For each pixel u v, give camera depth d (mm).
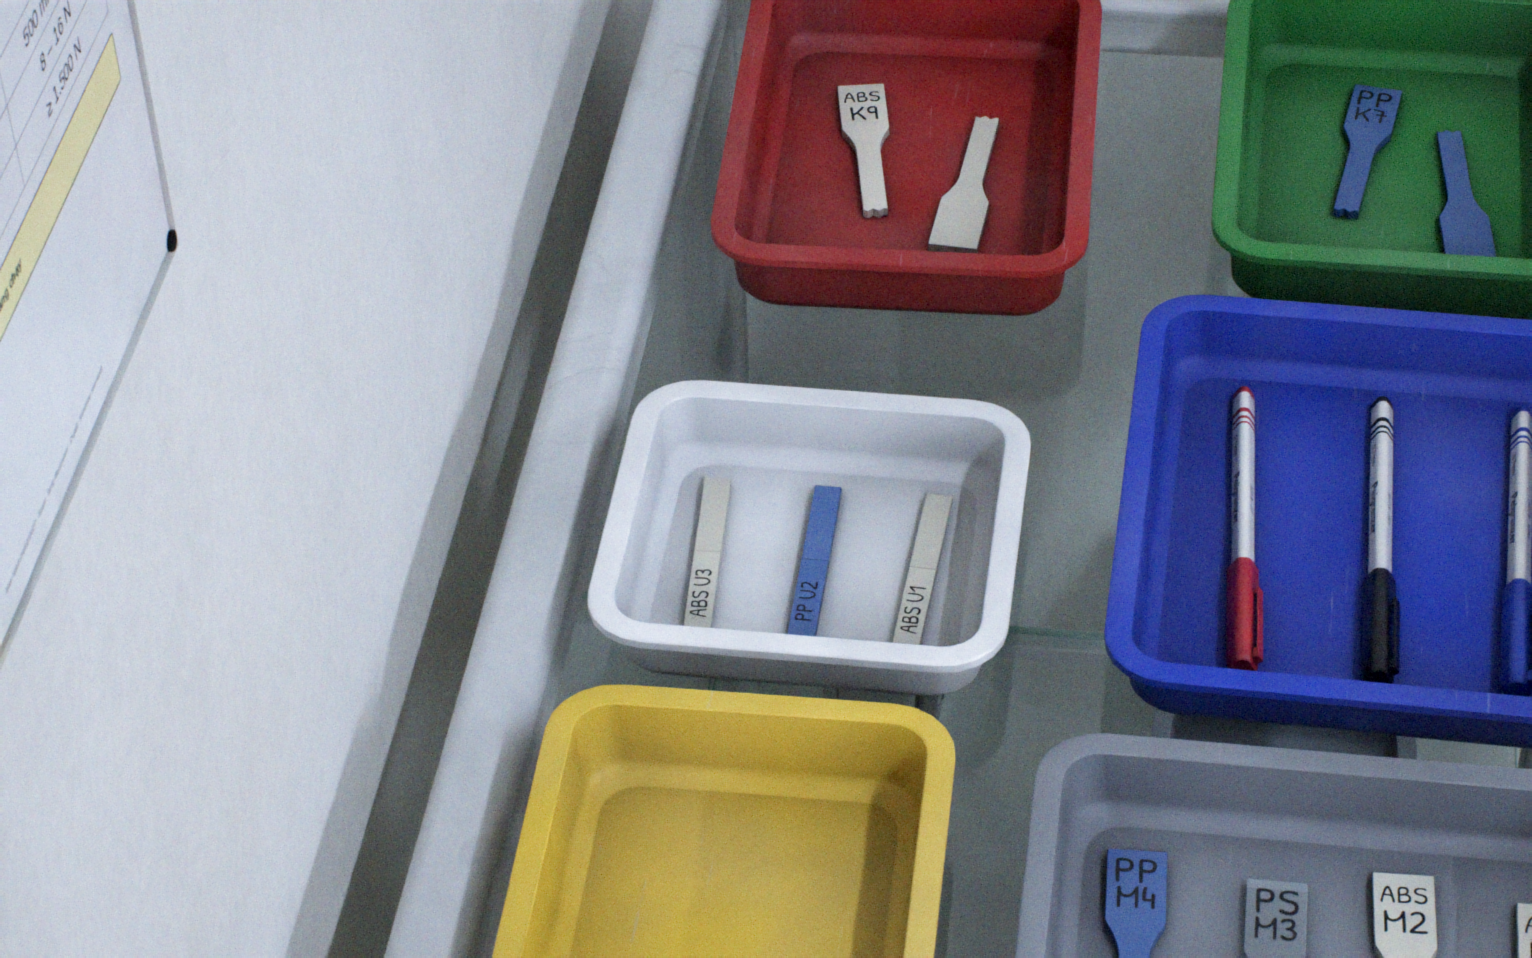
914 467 1318
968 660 1210
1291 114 1478
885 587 1274
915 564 1277
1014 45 1513
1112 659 1212
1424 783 1165
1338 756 1172
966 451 1313
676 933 1156
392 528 1259
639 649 1236
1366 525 1292
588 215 1610
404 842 1319
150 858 989
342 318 1162
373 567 1234
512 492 1478
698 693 1193
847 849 1181
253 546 1073
